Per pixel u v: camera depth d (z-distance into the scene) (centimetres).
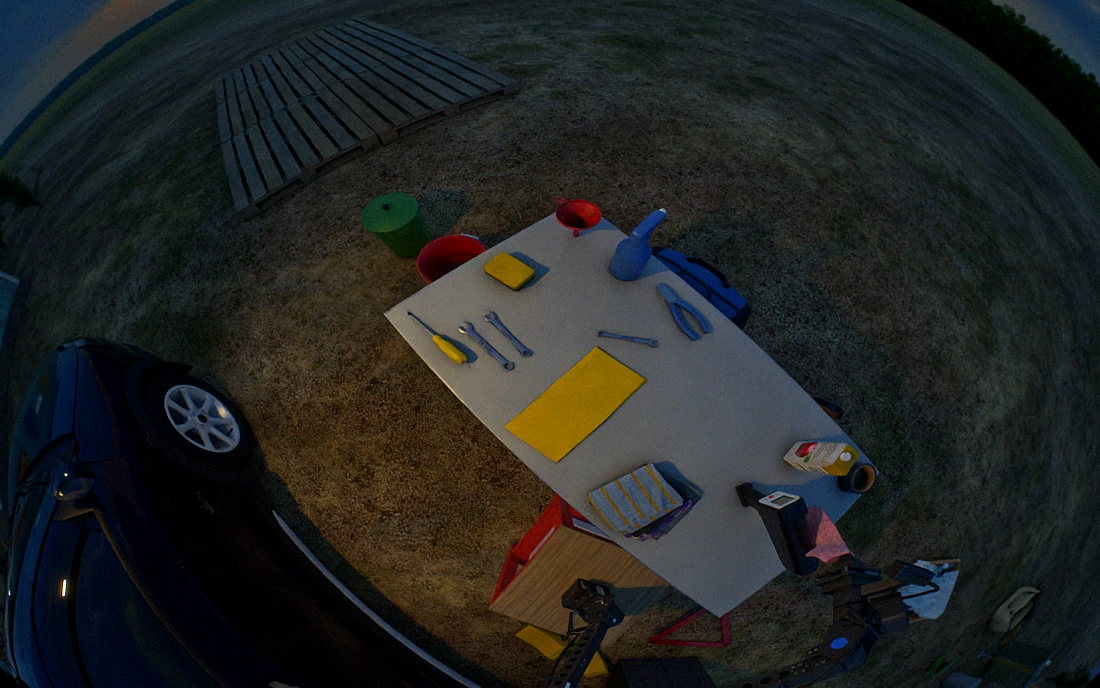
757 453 76.4
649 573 78.9
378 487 137.4
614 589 77.2
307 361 156.9
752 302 168.7
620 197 189.8
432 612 115.3
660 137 209.4
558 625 72.6
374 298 168.4
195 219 191.7
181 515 66.2
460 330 86.4
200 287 171.5
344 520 130.8
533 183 192.9
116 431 64.8
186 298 169.0
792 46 299.8
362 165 201.1
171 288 171.7
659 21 297.8
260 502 106.4
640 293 90.6
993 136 293.6
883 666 77.5
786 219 187.9
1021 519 105.8
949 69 437.1
